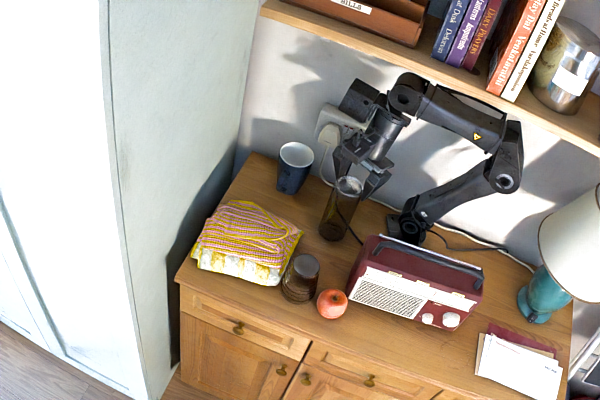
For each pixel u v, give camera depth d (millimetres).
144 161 833
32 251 1066
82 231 903
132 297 1032
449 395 1092
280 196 1304
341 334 1090
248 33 1095
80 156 729
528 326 1178
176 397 1698
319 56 1136
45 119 713
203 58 903
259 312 1093
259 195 1294
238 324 1167
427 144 1197
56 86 653
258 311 1092
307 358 1180
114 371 1460
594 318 1388
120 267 925
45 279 1151
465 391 1048
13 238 1058
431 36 911
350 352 1073
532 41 737
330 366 1175
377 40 862
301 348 1154
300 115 1272
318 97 1216
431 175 1256
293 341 1143
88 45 570
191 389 1728
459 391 1048
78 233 915
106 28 561
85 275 1034
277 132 1337
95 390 1648
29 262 1120
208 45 900
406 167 1267
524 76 785
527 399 1046
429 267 1049
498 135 919
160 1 656
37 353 1679
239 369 1368
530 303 1171
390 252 1056
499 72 799
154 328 1282
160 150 883
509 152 915
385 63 1090
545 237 1038
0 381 1568
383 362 1067
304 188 1334
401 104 975
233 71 1106
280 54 1167
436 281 1029
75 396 1615
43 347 1607
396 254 1056
